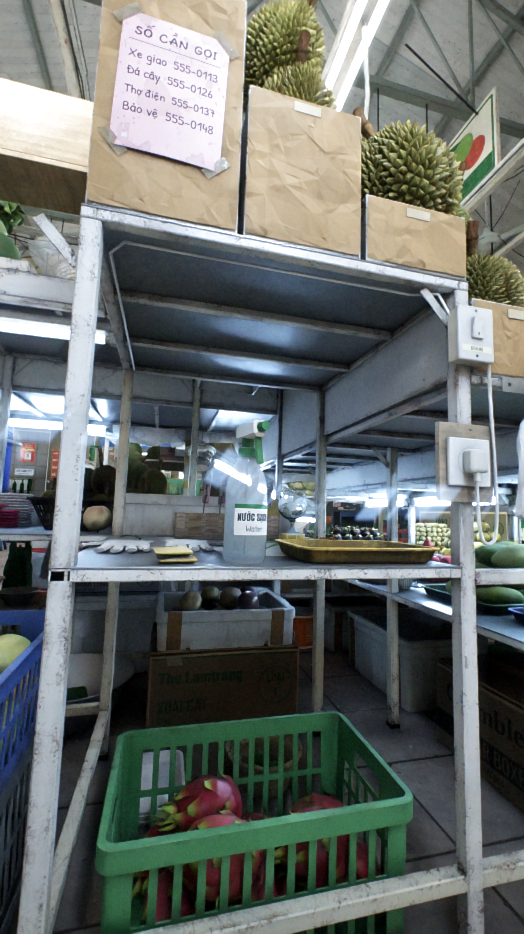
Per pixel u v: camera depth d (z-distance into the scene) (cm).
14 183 114.6
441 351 80.3
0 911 66.0
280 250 66.8
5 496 151.1
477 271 84.2
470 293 84.4
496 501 70.5
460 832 66.3
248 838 58.9
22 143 106.5
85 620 169.2
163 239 64.0
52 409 202.9
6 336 150.1
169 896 62.1
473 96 394.6
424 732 131.8
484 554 126.8
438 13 445.2
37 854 50.2
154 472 200.0
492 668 122.8
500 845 87.1
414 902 61.8
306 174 69.2
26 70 518.2
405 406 93.9
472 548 70.3
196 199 63.7
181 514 112.1
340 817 62.5
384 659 161.4
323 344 105.7
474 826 65.3
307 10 81.8
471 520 70.9
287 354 113.1
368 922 63.4
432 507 584.7
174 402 181.4
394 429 122.7
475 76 479.5
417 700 146.2
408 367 91.2
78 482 55.7
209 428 229.3
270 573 61.0
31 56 504.8
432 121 544.9
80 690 143.3
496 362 75.4
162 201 62.3
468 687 67.5
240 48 68.4
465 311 71.1
